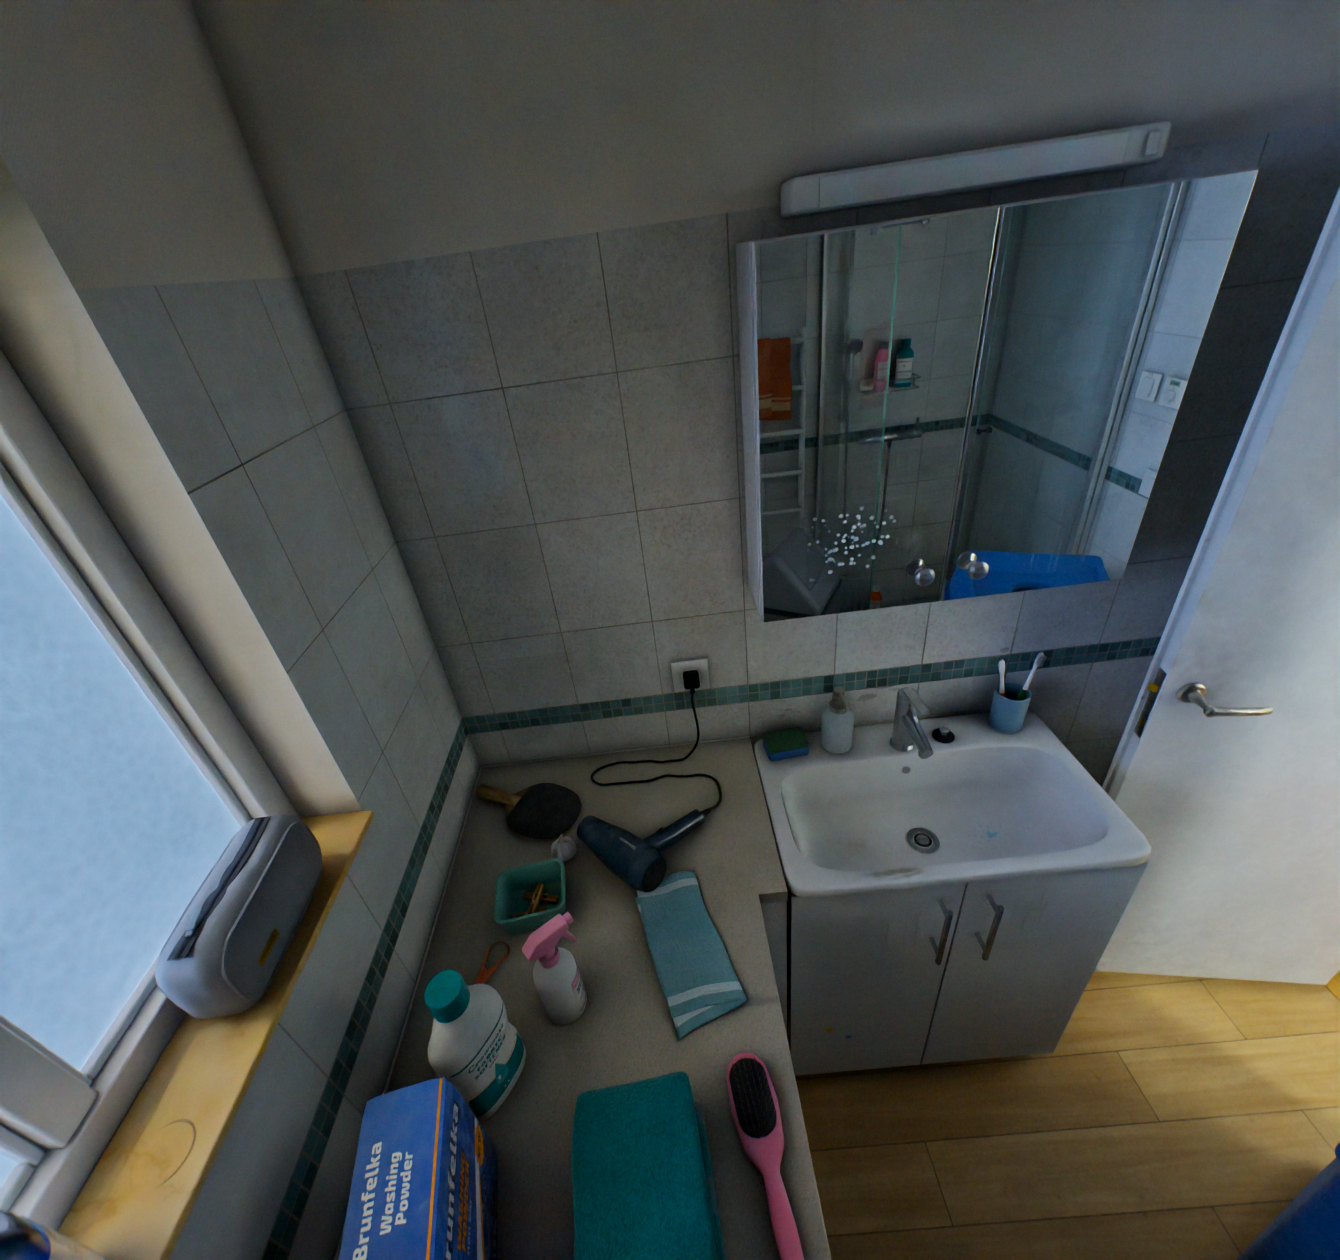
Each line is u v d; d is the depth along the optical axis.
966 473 0.959
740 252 0.876
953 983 1.299
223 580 0.719
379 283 0.931
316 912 0.787
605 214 0.893
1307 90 0.840
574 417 1.045
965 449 0.942
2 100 0.512
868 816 1.375
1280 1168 1.340
